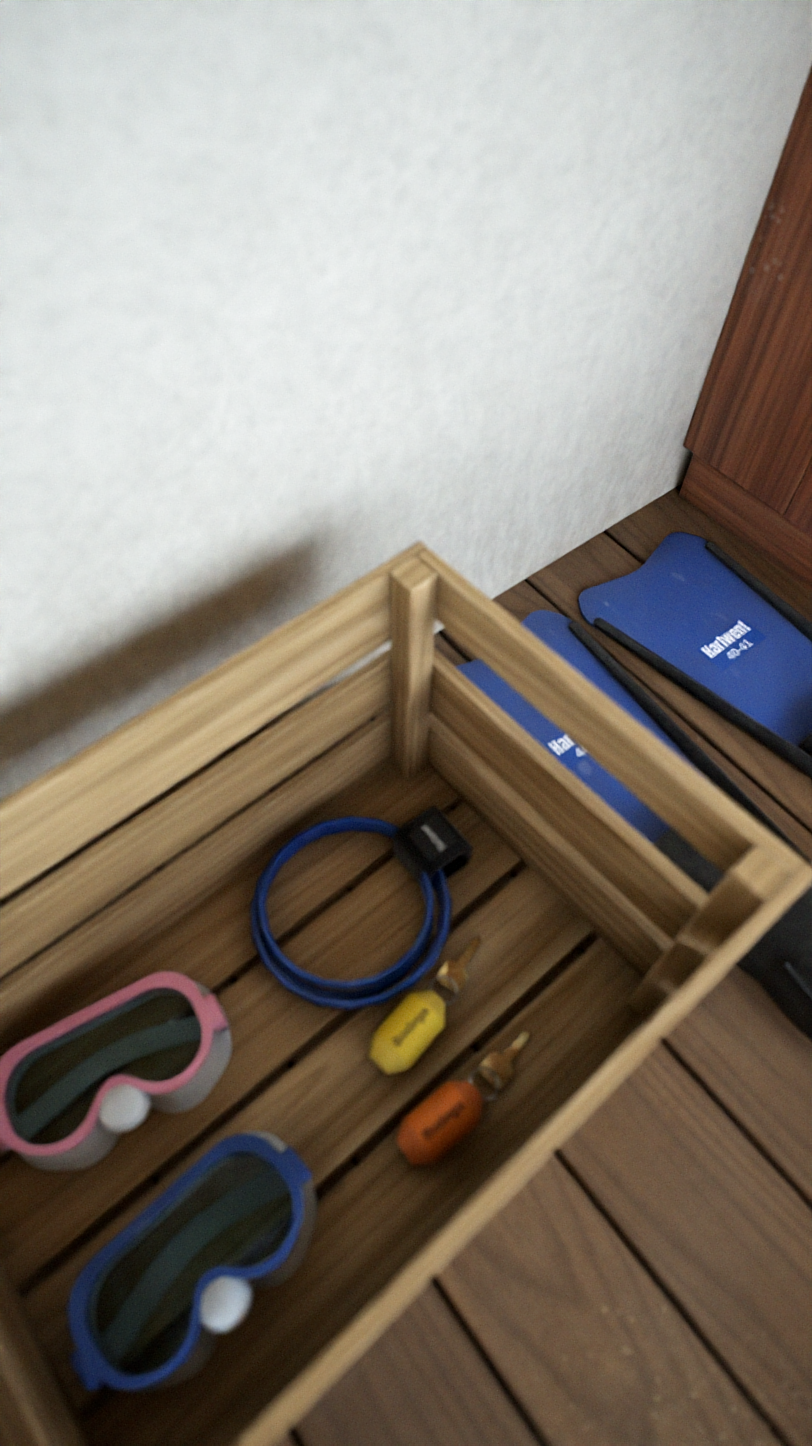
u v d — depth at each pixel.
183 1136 0.638
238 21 0.404
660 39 0.566
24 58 0.363
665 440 0.942
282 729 0.641
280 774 0.681
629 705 0.858
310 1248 0.600
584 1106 0.411
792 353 0.809
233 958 0.710
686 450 0.990
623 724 0.529
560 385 0.753
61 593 0.565
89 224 0.423
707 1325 0.589
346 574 0.745
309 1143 0.636
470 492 0.778
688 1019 0.700
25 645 0.576
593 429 0.835
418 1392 0.568
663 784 0.526
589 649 0.893
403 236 0.543
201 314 0.492
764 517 0.945
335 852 0.762
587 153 0.593
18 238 0.407
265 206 0.473
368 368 0.600
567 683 0.547
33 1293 0.585
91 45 0.375
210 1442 0.544
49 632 0.581
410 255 0.557
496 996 0.695
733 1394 0.570
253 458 0.590
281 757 0.665
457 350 0.643
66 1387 0.558
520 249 0.614
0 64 0.360
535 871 0.751
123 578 0.590
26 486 0.497
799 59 0.663
